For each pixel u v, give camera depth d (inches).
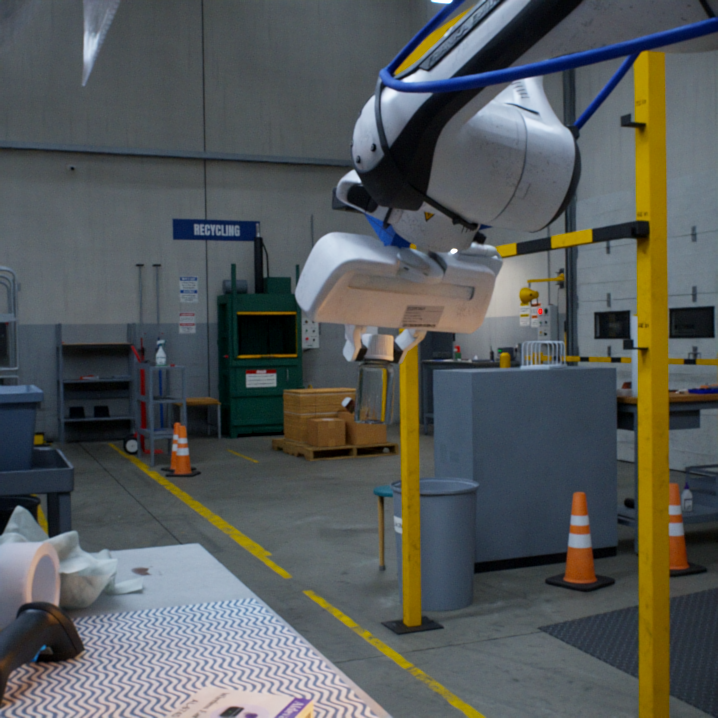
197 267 505.53
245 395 485.18
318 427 395.84
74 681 37.97
